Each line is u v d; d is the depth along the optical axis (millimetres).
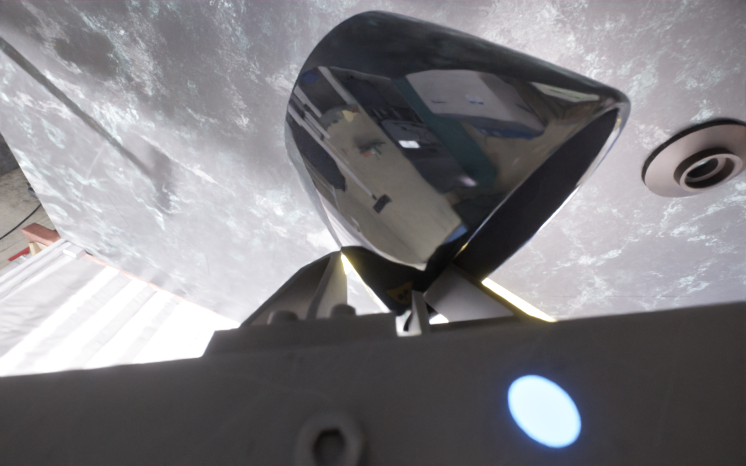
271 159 393
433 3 237
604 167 298
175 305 825
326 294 66
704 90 236
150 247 656
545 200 98
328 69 78
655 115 256
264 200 455
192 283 741
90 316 723
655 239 342
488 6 231
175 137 406
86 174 517
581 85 51
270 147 379
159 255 674
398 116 61
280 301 75
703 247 335
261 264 594
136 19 303
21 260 1311
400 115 60
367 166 65
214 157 415
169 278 753
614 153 286
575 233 362
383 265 66
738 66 221
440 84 58
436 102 57
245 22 281
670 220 321
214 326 846
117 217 597
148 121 397
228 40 296
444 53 62
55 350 657
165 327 784
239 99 341
